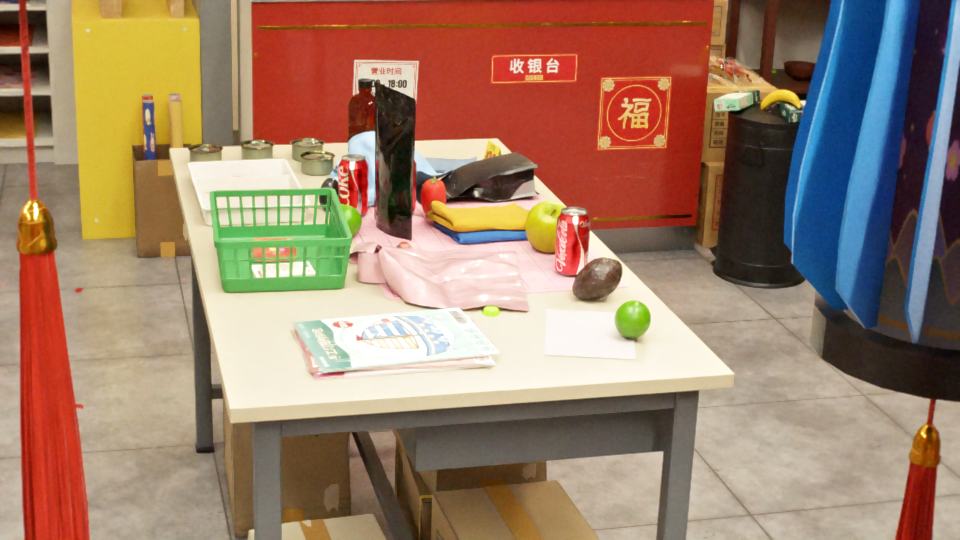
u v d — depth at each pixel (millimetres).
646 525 3577
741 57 7481
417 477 3242
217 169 3418
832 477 3840
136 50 5218
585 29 5146
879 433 4093
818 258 573
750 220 5095
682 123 5342
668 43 5233
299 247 2996
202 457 3829
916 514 611
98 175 5326
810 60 7574
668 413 2556
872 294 559
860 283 553
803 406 4244
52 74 6153
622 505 3666
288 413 2317
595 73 5206
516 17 5076
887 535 3566
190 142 5366
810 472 3862
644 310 2575
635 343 2590
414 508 3245
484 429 2576
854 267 549
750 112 5067
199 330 3745
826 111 555
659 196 5412
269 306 2696
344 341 2509
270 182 3342
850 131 558
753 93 5152
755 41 7471
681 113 5329
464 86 5111
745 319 4865
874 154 536
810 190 564
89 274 5053
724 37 7425
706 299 5026
